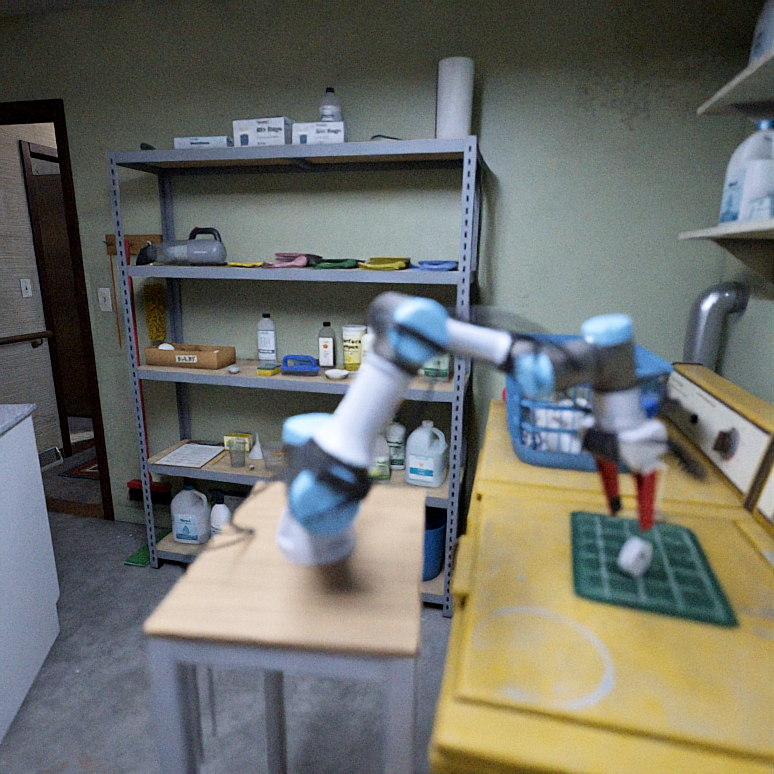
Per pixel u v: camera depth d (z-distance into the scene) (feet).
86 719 5.365
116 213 6.710
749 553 2.960
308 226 7.315
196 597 2.345
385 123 6.757
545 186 6.487
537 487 3.809
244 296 7.794
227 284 7.814
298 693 5.719
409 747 2.167
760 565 2.844
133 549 8.476
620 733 1.857
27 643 5.737
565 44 6.088
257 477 7.152
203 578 2.484
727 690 2.009
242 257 7.656
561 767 1.708
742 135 5.891
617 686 2.021
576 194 6.427
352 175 7.010
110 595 7.323
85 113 7.711
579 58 6.087
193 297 7.999
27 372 11.139
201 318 8.050
